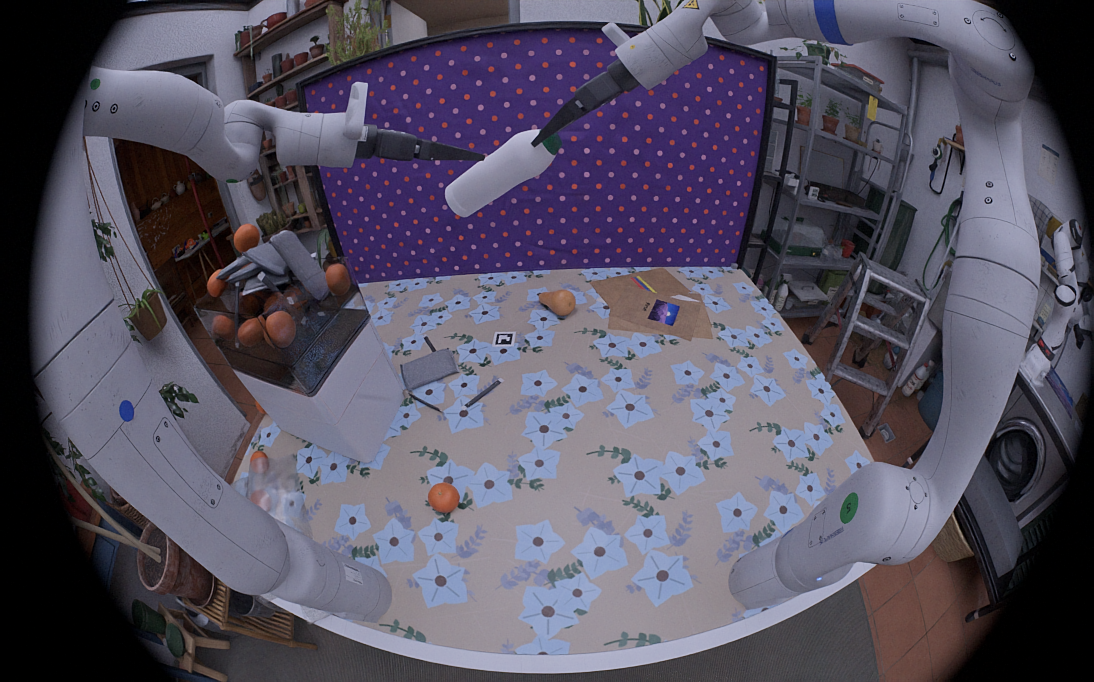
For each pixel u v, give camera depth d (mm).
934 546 485
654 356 725
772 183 1487
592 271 1031
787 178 1302
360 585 258
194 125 120
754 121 741
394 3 1085
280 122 233
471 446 550
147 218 1373
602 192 892
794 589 203
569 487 487
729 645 572
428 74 648
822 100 1250
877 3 83
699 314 839
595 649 271
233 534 113
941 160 965
